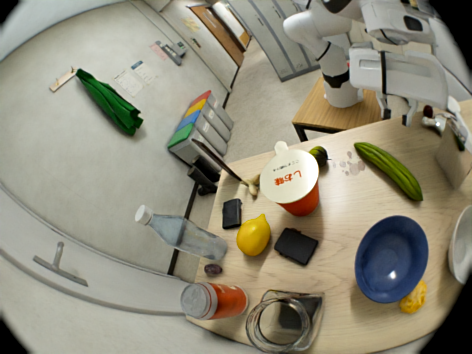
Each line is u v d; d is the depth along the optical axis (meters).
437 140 0.141
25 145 0.557
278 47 1.679
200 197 1.727
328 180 0.304
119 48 1.252
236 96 2.709
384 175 0.223
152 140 1.496
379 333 0.082
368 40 0.848
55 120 0.767
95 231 0.919
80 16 0.776
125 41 1.311
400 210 0.173
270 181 0.267
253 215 0.373
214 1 3.457
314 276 0.220
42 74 0.614
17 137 0.495
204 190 1.654
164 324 0.229
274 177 0.266
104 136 1.112
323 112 0.585
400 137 0.221
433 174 0.137
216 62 2.874
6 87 0.326
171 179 1.592
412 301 0.068
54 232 0.572
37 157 0.641
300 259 0.241
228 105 2.671
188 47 2.245
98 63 1.065
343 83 0.459
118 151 1.200
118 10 1.182
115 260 0.875
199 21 2.769
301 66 1.806
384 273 0.137
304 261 0.235
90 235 0.879
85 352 0.051
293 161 0.259
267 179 0.273
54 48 0.648
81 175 0.919
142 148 1.394
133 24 1.394
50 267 0.186
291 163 0.260
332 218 0.259
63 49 0.733
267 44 1.681
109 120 1.160
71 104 0.878
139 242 1.179
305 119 0.628
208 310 0.181
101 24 1.026
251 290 0.269
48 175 0.705
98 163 1.045
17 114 0.476
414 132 0.196
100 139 1.081
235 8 1.350
